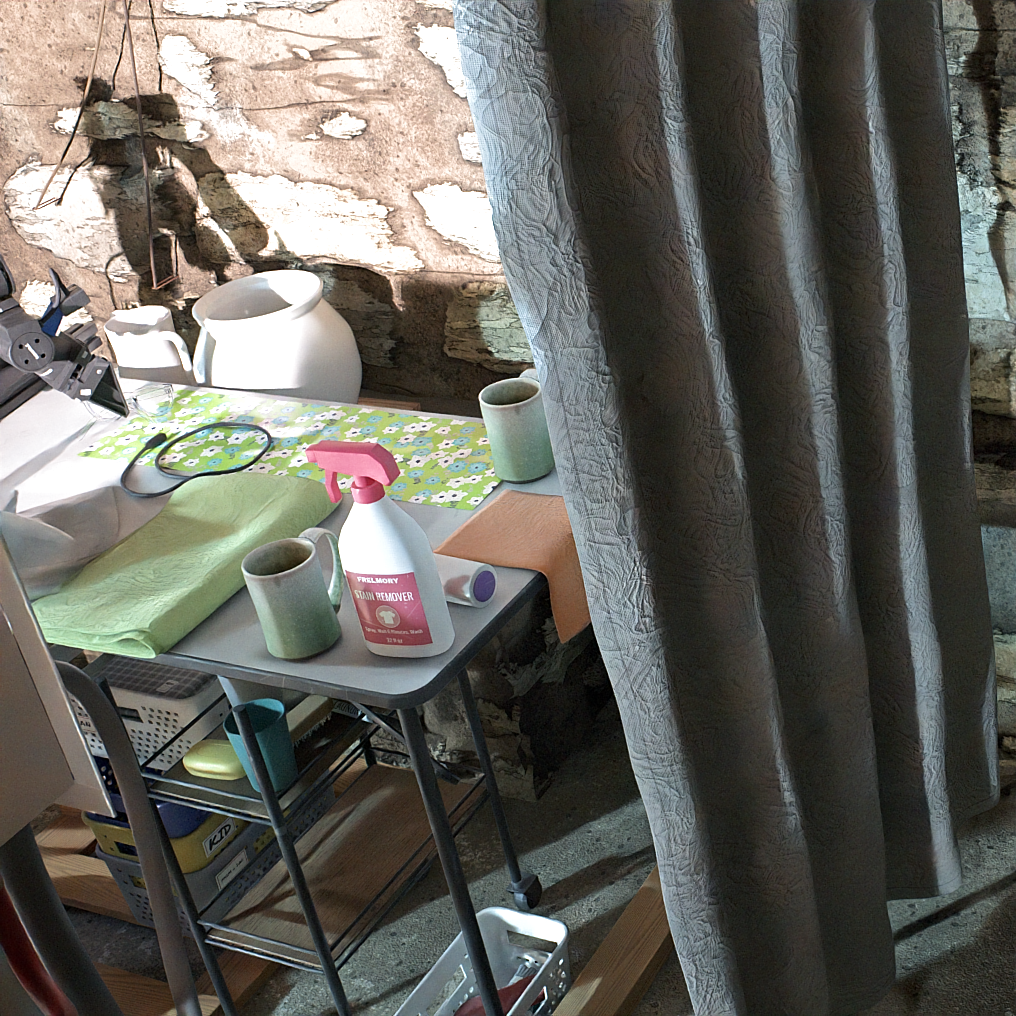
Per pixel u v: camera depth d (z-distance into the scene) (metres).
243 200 2.912
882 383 2.031
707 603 1.720
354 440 2.449
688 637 1.735
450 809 2.515
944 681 2.302
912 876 2.433
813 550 1.913
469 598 1.999
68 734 1.009
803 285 1.769
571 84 1.441
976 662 2.488
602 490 1.453
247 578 1.921
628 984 2.459
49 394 2.720
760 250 1.734
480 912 2.521
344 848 2.465
